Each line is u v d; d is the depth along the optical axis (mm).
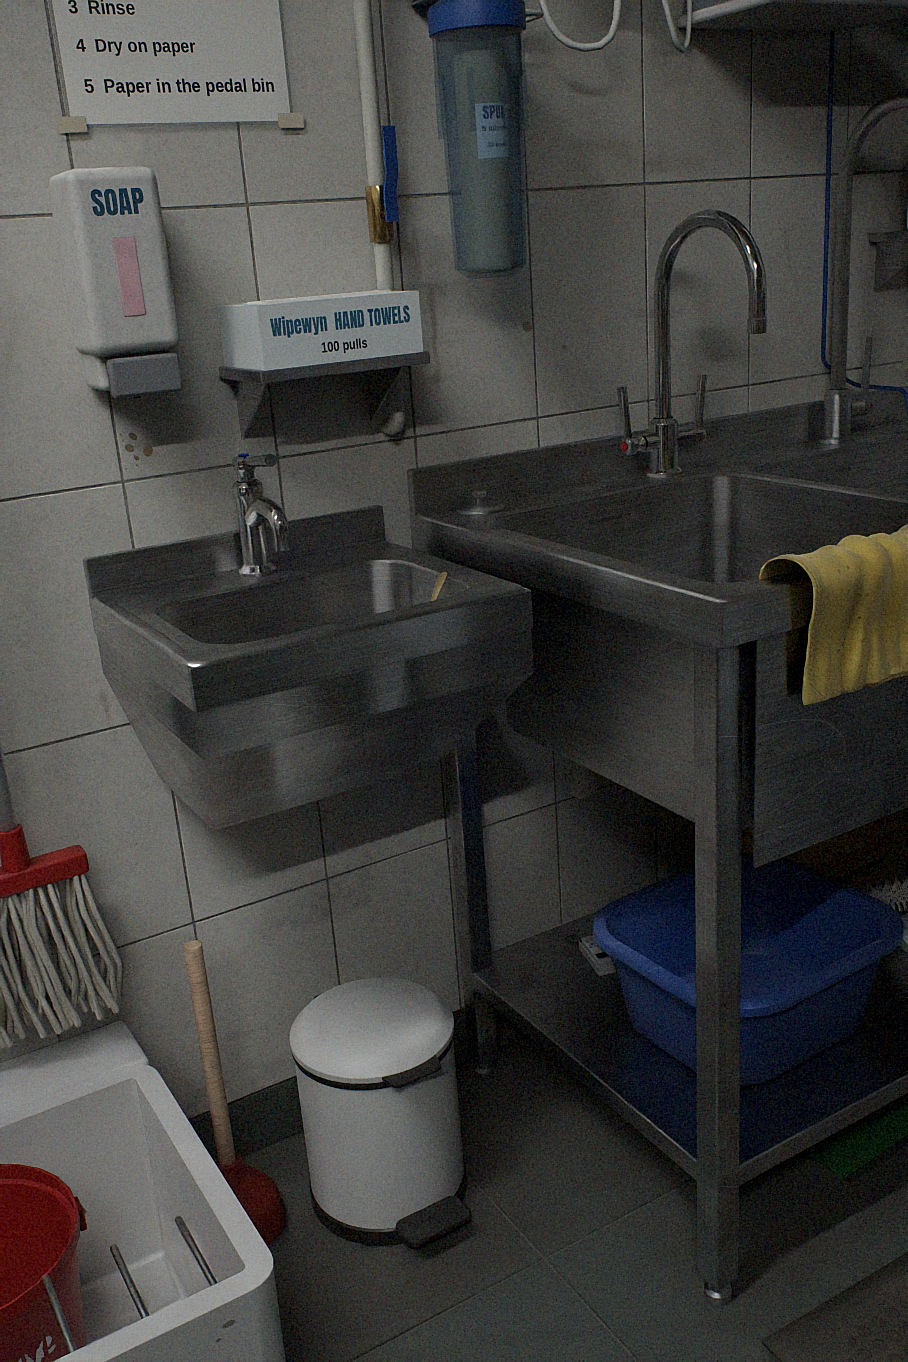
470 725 1494
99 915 1520
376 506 1649
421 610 1325
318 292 1547
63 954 1507
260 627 1506
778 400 1984
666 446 1802
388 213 1499
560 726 1570
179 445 1507
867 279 2015
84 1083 1531
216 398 1516
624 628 1393
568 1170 1755
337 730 1319
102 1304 1548
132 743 1574
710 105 1774
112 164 1387
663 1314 1510
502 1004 1820
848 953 1744
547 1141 1815
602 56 1666
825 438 1987
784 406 1982
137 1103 1547
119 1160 1556
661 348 1765
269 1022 1790
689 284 1836
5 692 1476
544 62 1625
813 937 1795
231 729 1241
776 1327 1481
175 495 1520
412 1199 1632
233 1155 1656
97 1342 1158
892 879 2013
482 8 1415
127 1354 1149
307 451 1594
